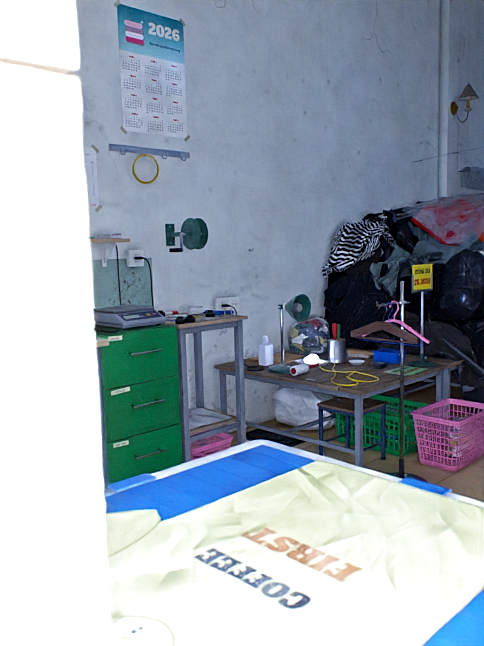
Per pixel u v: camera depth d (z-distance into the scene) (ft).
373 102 15.101
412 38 16.075
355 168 14.792
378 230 13.472
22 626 0.901
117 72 10.167
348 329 13.684
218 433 10.507
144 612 2.173
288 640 1.998
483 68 18.862
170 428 9.674
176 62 10.967
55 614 0.936
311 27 13.355
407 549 2.578
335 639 1.997
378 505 3.023
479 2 18.395
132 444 9.194
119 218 10.392
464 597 2.230
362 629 2.049
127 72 10.295
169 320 10.202
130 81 10.347
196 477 3.486
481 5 18.492
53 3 0.865
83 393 0.942
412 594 2.248
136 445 9.250
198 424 10.577
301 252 13.658
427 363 11.300
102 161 10.094
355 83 14.556
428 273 11.369
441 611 2.147
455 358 11.812
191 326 9.820
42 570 0.916
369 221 14.359
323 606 2.175
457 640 1.999
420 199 16.909
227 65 11.792
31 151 0.859
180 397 9.931
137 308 9.670
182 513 3.011
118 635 2.062
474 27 18.295
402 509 2.970
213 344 12.056
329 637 2.008
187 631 2.058
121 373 8.976
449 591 2.266
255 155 12.473
